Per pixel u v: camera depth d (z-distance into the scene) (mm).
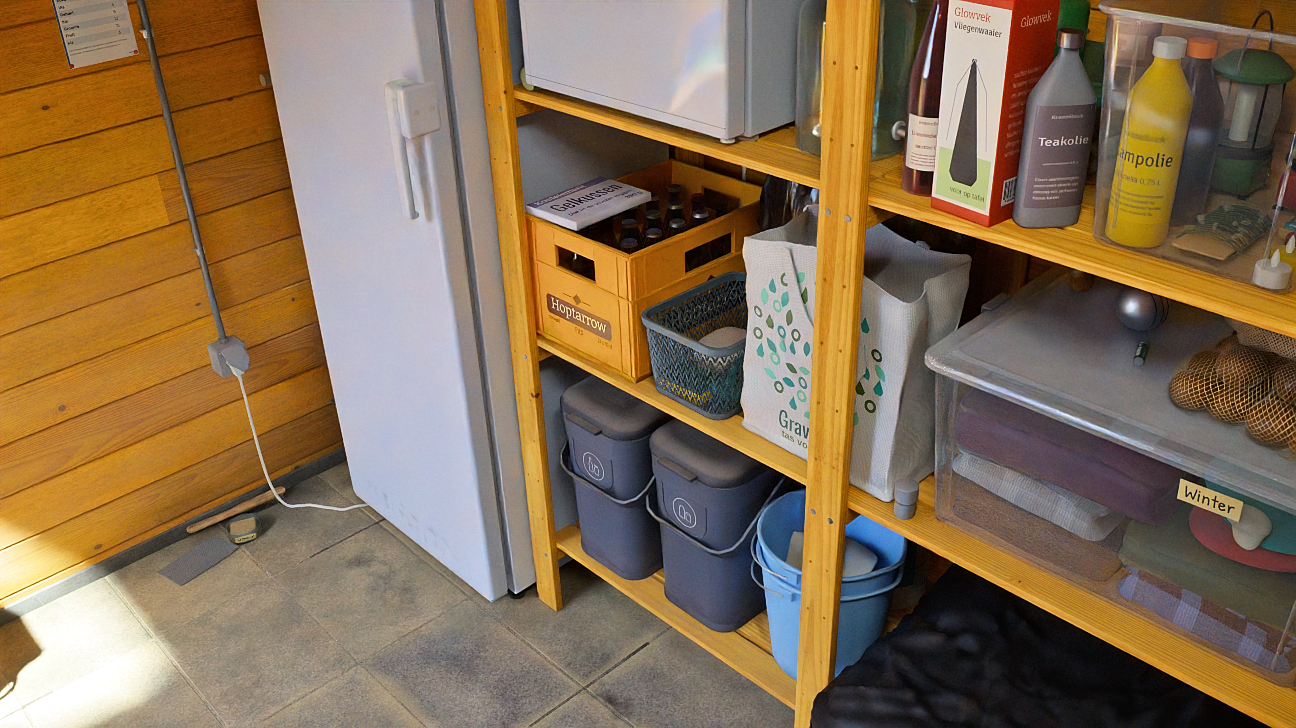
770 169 1566
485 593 2473
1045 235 1327
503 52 1893
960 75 1307
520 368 2233
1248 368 1306
